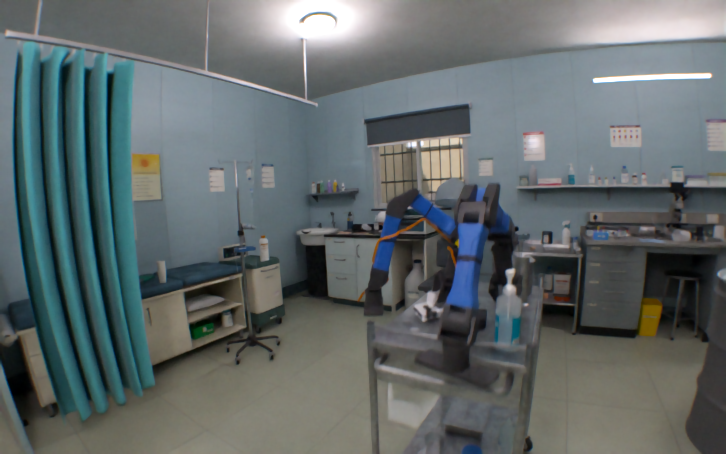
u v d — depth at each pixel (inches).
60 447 53.06
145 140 106.26
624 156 106.12
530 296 48.33
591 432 57.00
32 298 46.58
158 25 82.40
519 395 29.62
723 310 43.44
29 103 40.60
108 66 91.36
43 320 47.80
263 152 156.04
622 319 94.48
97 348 56.60
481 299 48.91
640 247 89.66
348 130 167.67
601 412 62.50
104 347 53.41
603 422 59.11
